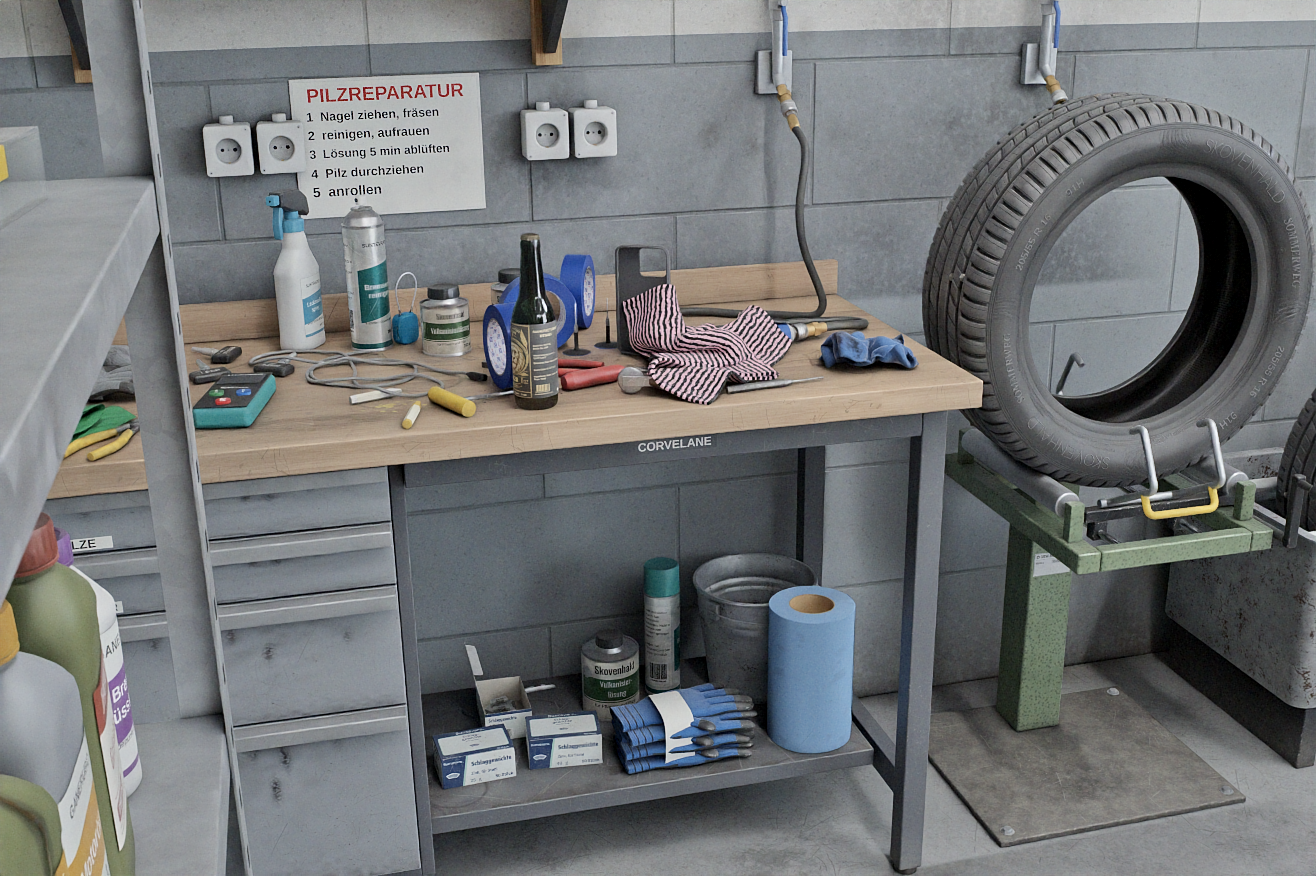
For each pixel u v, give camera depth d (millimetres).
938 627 2827
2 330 501
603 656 2408
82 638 726
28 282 577
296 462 1762
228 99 2180
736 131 2402
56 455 449
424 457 1803
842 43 2401
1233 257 2418
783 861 2321
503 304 1947
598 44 2298
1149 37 2542
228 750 979
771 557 2579
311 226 2272
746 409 1897
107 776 759
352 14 2187
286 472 1763
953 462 2535
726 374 1923
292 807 1960
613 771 2278
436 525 2487
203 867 821
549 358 1855
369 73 2221
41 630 710
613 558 2595
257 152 2215
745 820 2434
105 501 1736
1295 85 2649
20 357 466
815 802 2482
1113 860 2307
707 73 2358
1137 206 2644
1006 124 2524
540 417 1847
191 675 979
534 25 2229
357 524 1863
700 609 2471
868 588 2756
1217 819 2410
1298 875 2257
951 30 2443
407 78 2234
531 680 2569
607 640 2408
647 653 2495
